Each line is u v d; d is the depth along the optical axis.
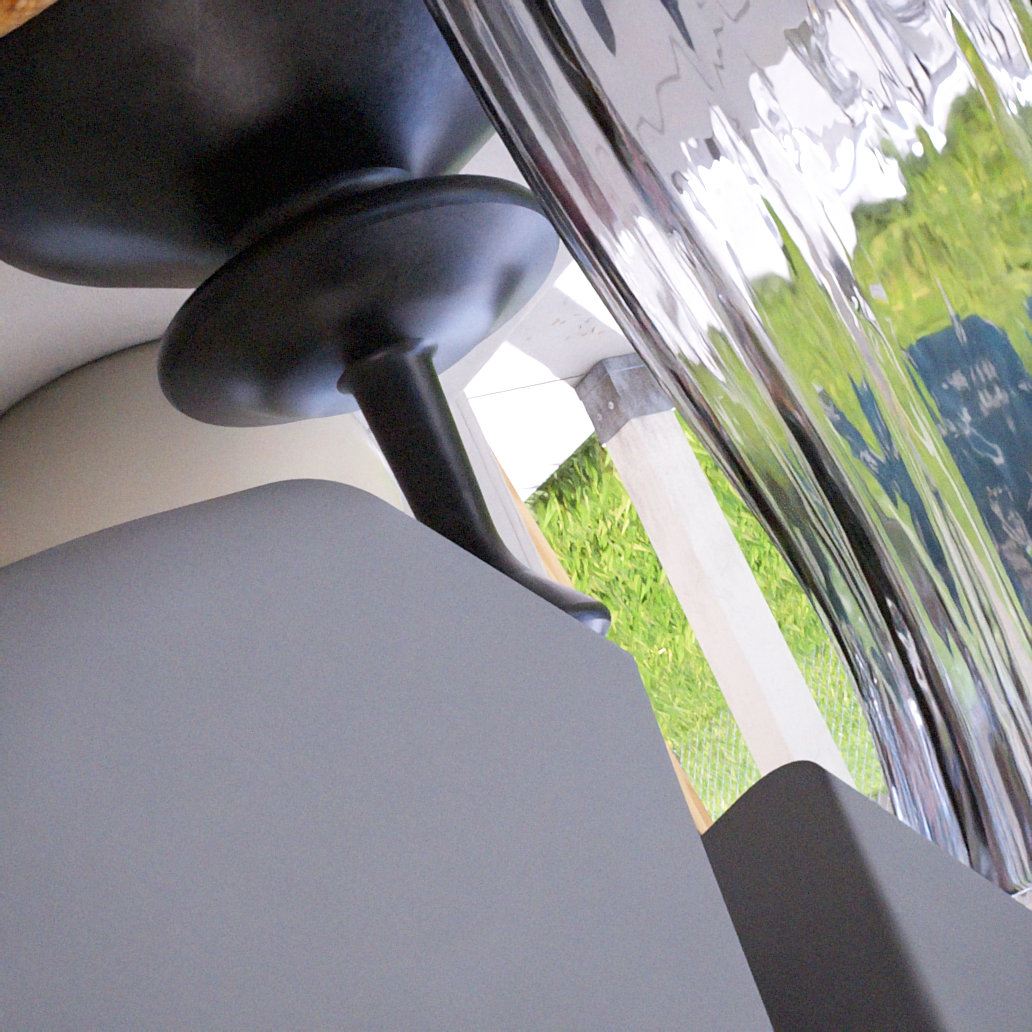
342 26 0.320
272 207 0.335
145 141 0.324
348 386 0.342
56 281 0.385
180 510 0.052
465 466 0.334
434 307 0.332
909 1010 0.053
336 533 0.055
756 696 2.814
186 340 0.322
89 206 0.338
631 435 2.944
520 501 2.800
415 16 0.328
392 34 0.326
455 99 0.347
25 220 0.345
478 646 0.054
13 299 0.419
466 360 0.575
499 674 0.053
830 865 0.062
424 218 0.316
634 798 0.051
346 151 0.333
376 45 0.325
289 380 0.335
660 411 2.970
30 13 0.271
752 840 0.068
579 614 0.315
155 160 0.327
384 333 0.331
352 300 0.321
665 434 2.956
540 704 0.053
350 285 0.319
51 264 0.366
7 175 0.332
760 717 2.816
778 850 0.066
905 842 0.065
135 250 0.350
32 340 0.441
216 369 0.332
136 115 0.320
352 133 0.332
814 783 0.066
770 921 0.063
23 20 0.273
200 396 0.342
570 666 0.058
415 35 0.330
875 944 0.056
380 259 0.318
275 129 0.325
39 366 0.455
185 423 0.449
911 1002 0.053
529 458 3.286
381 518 0.059
